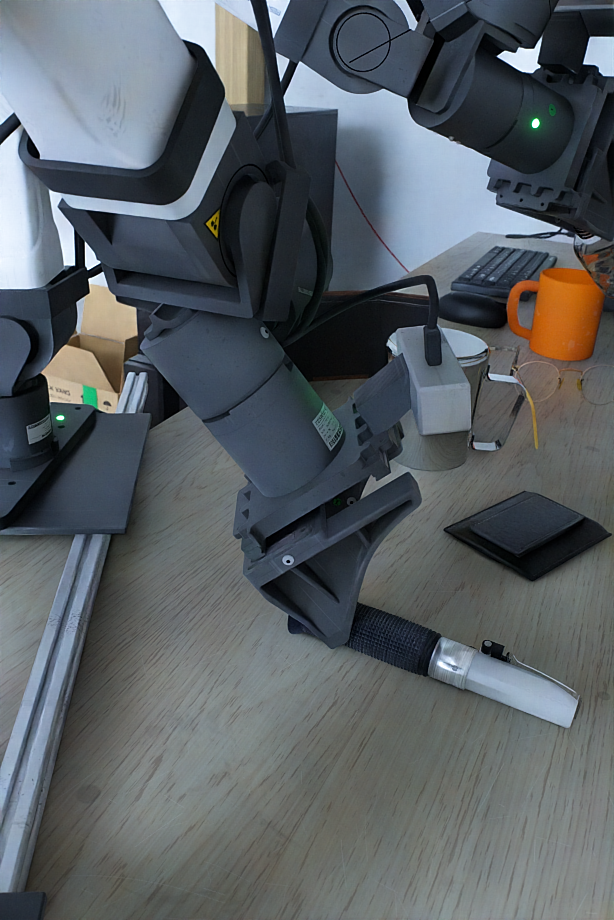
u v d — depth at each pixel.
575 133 0.533
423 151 1.794
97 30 0.249
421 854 0.360
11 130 0.326
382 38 0.459
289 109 1.576
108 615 0.506
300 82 1.856
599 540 0.598
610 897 0.343
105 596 0.524
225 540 0.590
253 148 0.336
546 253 1.425
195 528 0.603
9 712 0.428
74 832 0.363
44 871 0.345
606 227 0.604
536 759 0.413
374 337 0.874
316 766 0.404
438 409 0.376
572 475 0.703
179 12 1.918
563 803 0.388
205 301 0.363
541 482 0.689
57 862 0.349
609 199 0.593
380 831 0.371
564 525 0.598
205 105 0.293
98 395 2.006
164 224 0.328
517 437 0.770
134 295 0.381
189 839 0.363
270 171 0.359
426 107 0.494
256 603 0.523
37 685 0.419
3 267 0.528
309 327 0.449
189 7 1.902
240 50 1.793
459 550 0.589
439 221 1.841
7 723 0.421
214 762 0.404
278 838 0.365
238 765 0.403
